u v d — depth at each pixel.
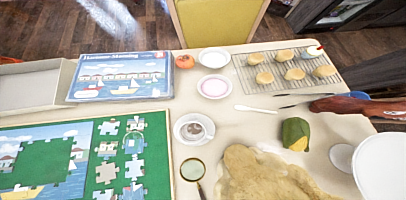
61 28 1.375
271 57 0.360
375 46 1.273
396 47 1.267
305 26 1.219
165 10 1.475
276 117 0.297
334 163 0.257
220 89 0.297
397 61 0.631
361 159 0.193
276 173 0.132
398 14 1.133
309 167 0.259
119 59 0.307
